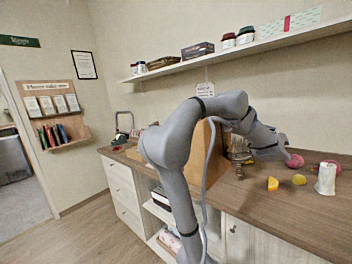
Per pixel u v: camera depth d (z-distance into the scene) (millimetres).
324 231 444
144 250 1388
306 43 698
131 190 1221
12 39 1462
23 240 1650
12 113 1519
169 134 223
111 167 1387
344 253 384
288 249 488
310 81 723
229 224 626
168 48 1230
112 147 1458
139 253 1367
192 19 1029
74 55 1828
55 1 1657
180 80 1237
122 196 1403
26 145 1613
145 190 1248
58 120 1785
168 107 1416
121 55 1689
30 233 1732
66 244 1541
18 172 3041
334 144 728
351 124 673
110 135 2264
